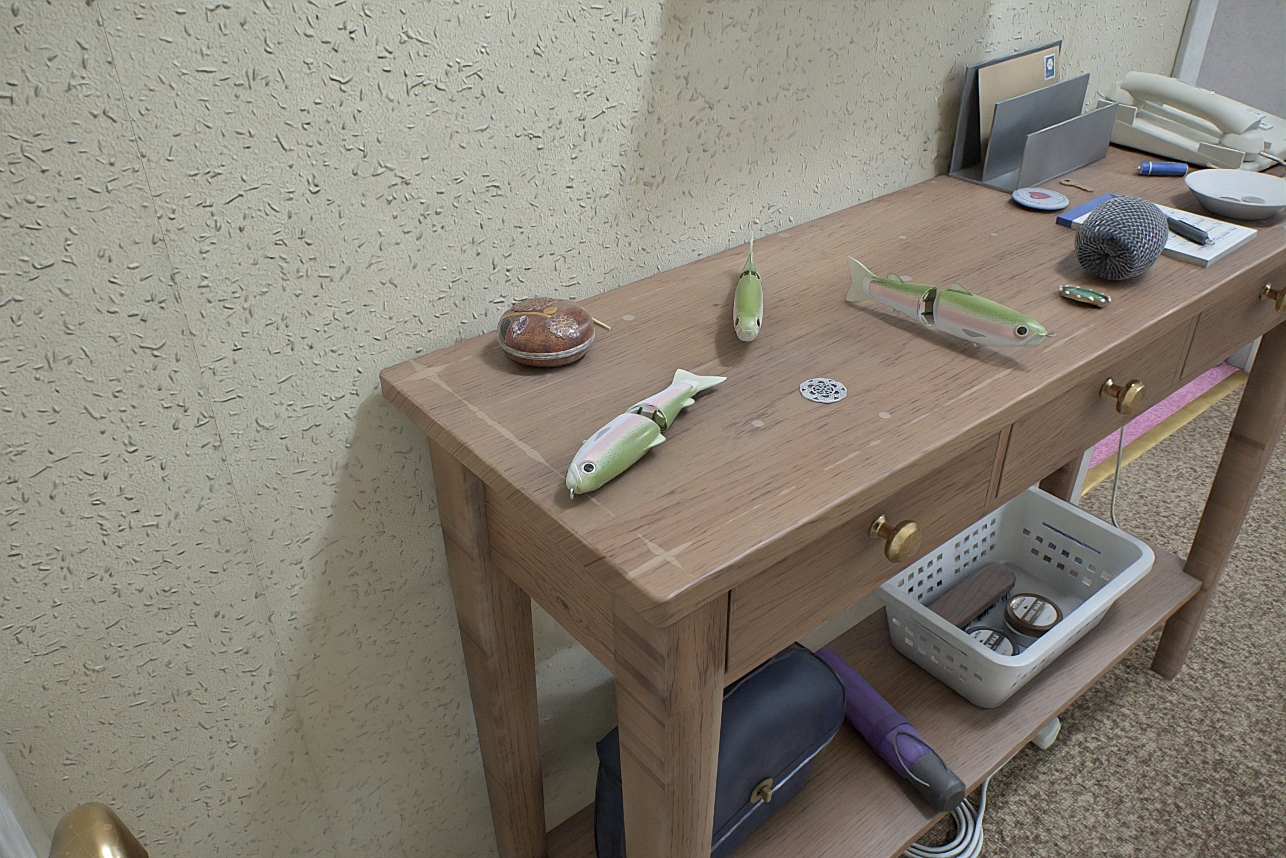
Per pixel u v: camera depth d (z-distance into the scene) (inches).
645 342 31.71
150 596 29.27
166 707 31.21
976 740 47.84
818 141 39.33
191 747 32.45
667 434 27.22
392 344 30.89
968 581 54.73
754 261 36.94
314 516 31.72
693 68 33.84
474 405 28.63
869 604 59.04
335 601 33.68
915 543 28.70
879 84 40.21
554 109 31.04
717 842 39.35
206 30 23.96
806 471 25.68
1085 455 69.16
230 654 31.89
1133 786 54.88
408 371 30.34
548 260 33.35
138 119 23.84
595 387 29.39
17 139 22.46
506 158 30.69
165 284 25.83
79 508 26.85
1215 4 53.93
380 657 36.05
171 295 26.04
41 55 22.09
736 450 26.53
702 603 22.64
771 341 31.66
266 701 33.60
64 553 27.11
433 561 35.73
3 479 25.31
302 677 34.15
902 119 42.06
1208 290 34.43
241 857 35.84
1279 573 69.32
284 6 24.84
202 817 33.95
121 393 26.28
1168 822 52.96
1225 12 82.14
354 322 29.74
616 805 38.10
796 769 42.20
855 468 25.76
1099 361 31.00
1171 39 53.67
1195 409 87.09
